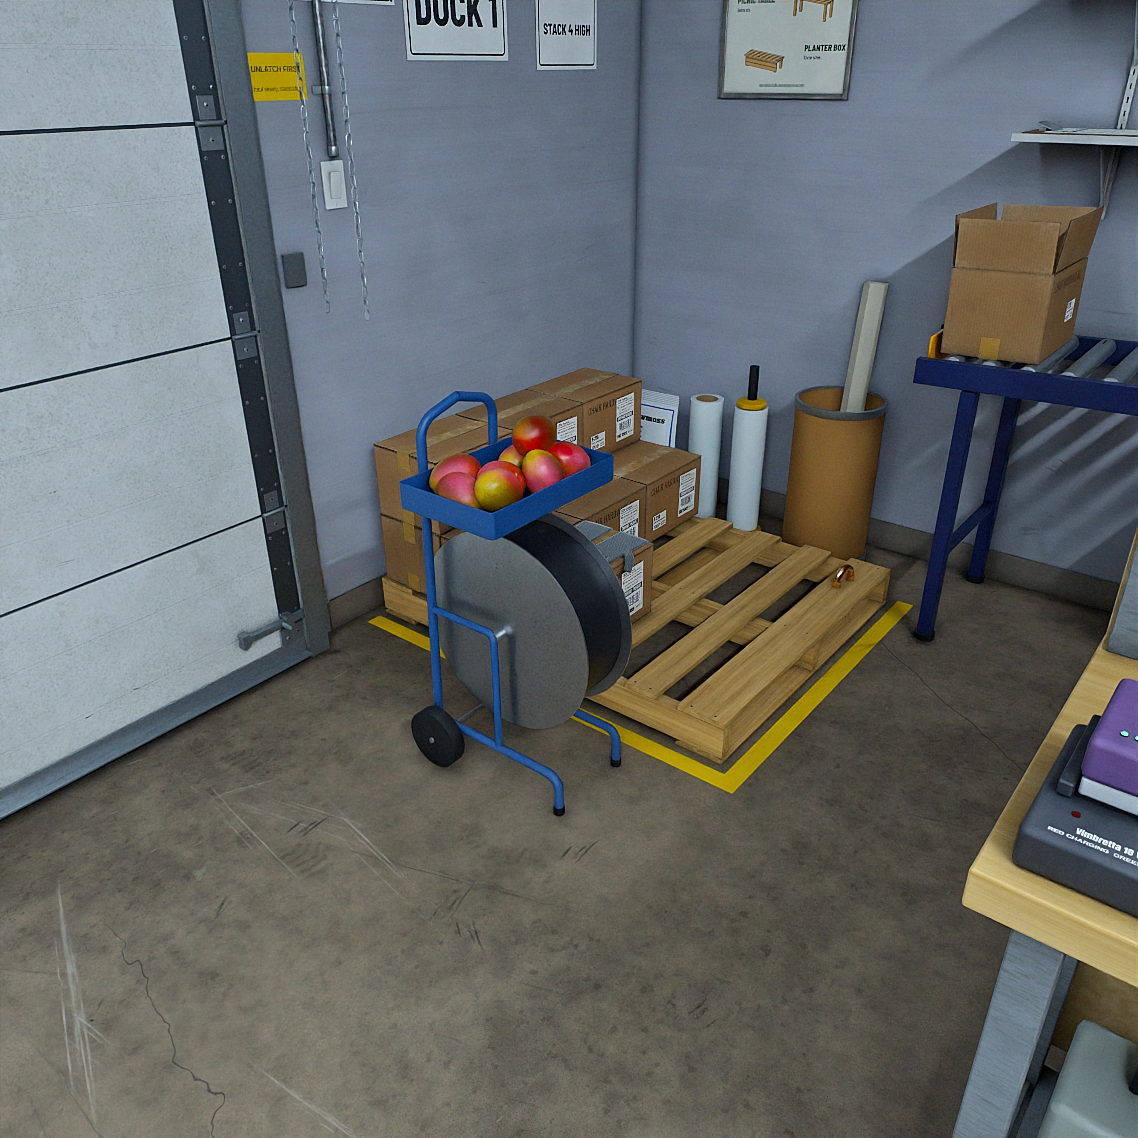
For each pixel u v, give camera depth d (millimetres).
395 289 2747
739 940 1879
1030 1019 892
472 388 3114
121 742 2389
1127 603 1099
